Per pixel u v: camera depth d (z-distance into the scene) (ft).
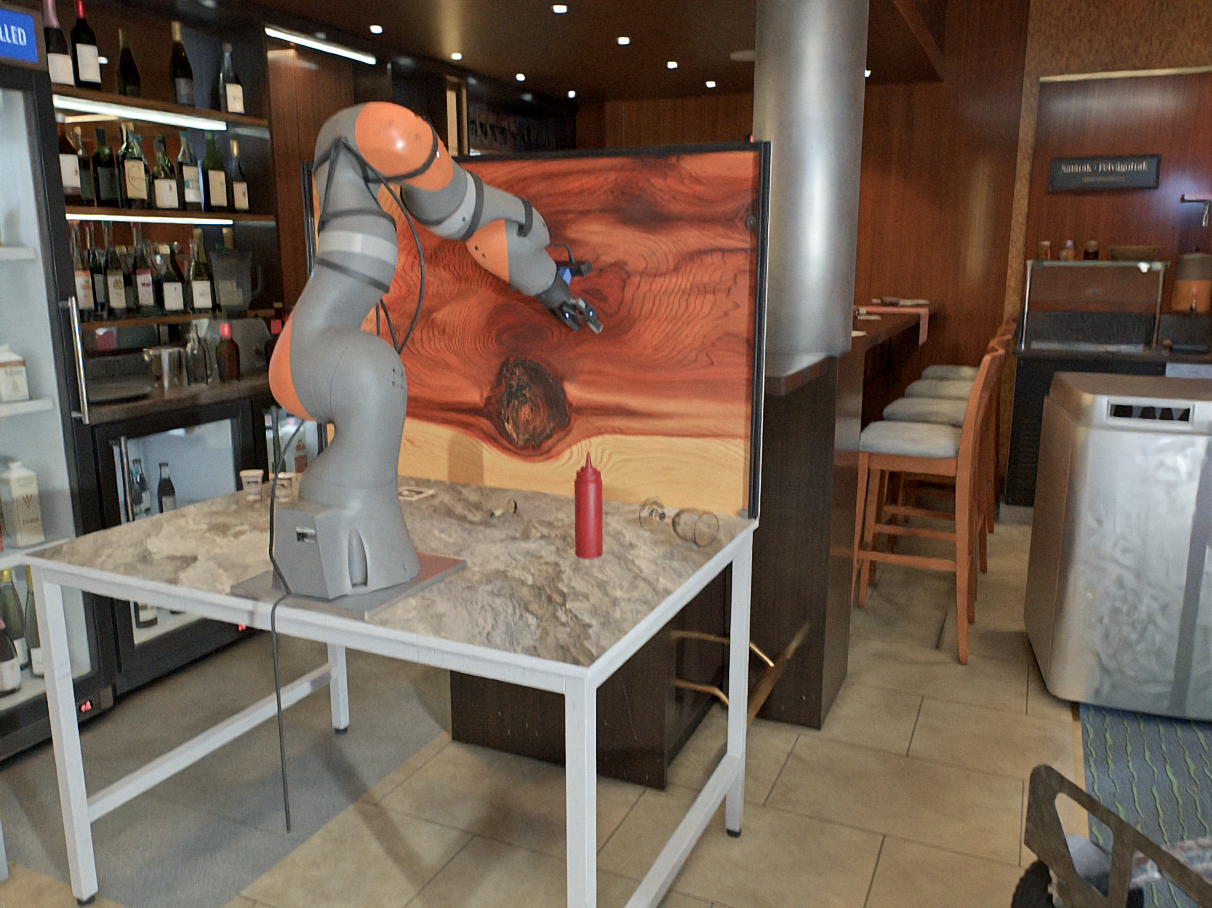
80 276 10.369
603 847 7.355
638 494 7.433
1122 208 16.435
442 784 8.219
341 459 5.286
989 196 17.292
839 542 9.237
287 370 5.279
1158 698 9.199
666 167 6.852
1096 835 7.519
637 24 13.010
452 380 7.958
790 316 8.575
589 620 5.088
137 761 8.579
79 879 6.620
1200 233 16.042
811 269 8.460
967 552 10.449
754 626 9.225
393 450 5.447
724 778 7.006
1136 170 16.218
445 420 8.063
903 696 9.862
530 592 5.503
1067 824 7.663
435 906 6.690
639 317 7.154
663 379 7.167
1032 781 5.804
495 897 6.784
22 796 8.026
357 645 5.132
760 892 6.843
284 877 6.996
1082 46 16.276
